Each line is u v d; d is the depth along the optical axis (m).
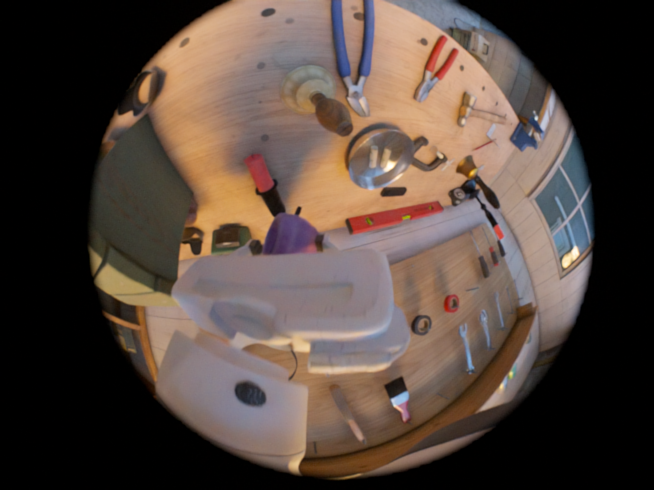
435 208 0.596
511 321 0.363
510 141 0.363
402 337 0.070
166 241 0.133
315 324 0.072
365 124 0.249
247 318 0.076
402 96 0.206
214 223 0.320
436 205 0.607
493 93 0.170
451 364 0.297
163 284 0.090
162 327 0.212
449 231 0.629
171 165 0.149
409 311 0.405
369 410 0.219
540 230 0.476
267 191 0.256
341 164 0.318
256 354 0.282
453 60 0.115
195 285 0.096
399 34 0.094
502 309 0.406
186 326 0.266
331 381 0.274
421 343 0.349
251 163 0.212
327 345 0.072
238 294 0.075
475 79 0.150
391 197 0.488
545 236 0.425
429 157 0.370
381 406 0.227
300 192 0.349
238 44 0.065
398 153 0.317
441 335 0.362
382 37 0.102
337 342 0.072
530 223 0.573
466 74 0.145
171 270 0.131
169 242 0.140
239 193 0.284
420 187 0.489
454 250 0.548
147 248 0.090
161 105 0.062
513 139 0.332
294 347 0.081
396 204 0.537
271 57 0.105
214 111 0.134
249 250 0.167
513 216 0.734
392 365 0.310
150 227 0.101
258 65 0.109
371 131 0.248
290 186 0.324
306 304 0.087
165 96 0.056
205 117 0.133
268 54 0.099
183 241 0.286
